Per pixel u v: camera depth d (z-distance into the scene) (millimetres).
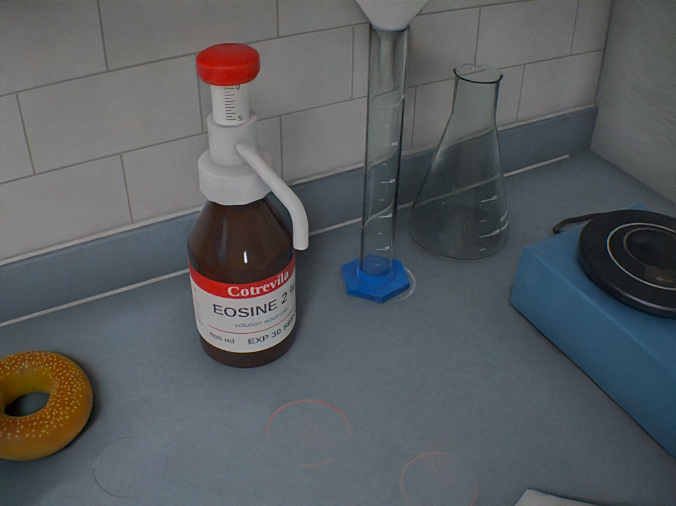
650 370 447
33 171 547
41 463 470
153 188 606
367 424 497
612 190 755
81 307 615
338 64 622
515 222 707
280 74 602
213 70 426
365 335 577
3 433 452
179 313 606
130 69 539
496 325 579
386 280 619
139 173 592
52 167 553
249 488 453
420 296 616
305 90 621
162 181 606
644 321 471
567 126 794
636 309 482
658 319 471
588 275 519
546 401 505
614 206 727
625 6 721
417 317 593
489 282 628
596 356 500
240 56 430
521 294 573
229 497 448
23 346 573
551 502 410
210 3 539
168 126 581
